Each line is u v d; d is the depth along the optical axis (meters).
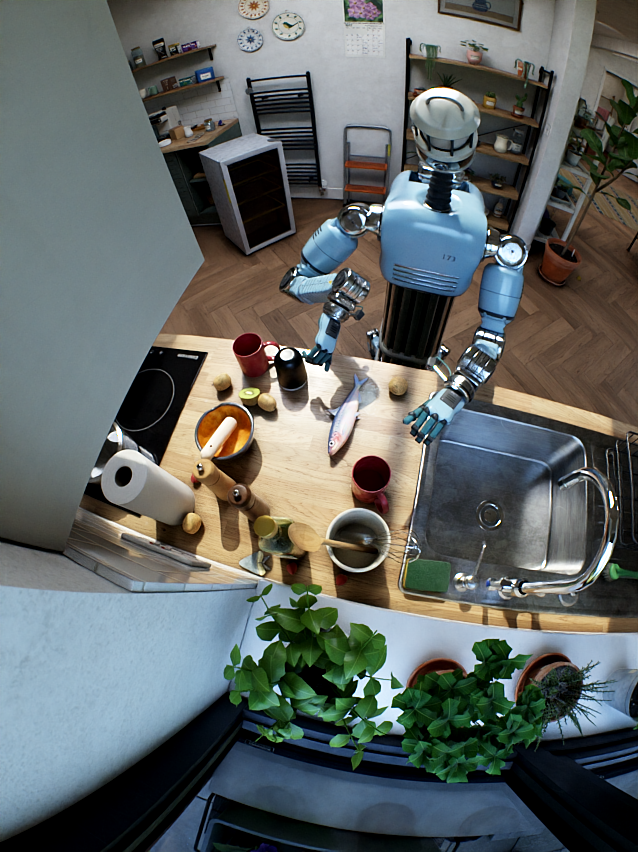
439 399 0.603
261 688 0.309
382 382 0.879
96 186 0.173
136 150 0.190
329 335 0.755
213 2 1.009
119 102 0.148
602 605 0.581
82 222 0.176
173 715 0.292
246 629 0.526
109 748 0.176
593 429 0.760
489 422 0.834
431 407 0.593
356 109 1.888
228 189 1.935
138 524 0.793
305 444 0.833
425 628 0.497
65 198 0.153
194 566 0.502
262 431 0.858
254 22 1.217
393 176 2.409
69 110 0.116
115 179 0.186
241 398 0.855
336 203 2.745
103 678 0.179
